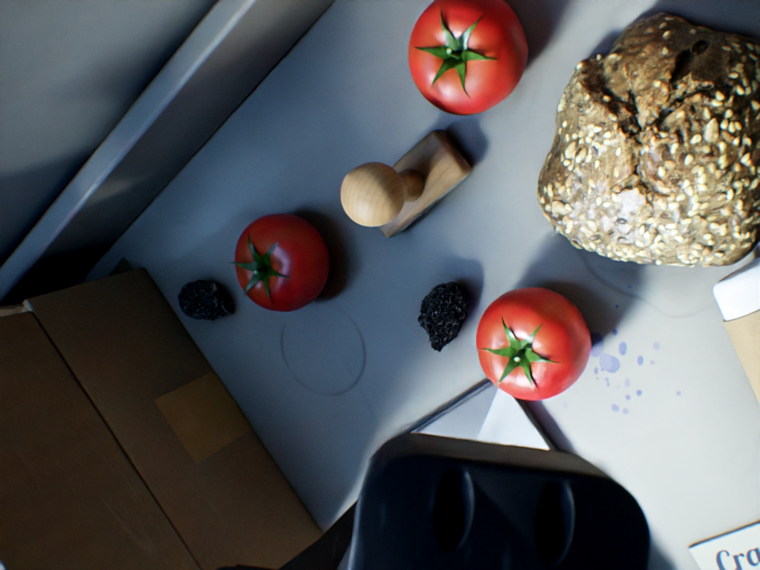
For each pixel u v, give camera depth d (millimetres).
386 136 436
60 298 470
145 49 393
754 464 388
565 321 375
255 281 443
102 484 415
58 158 434
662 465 409
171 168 492
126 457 441
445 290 422
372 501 122
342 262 467
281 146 468
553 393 385
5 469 372
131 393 469
